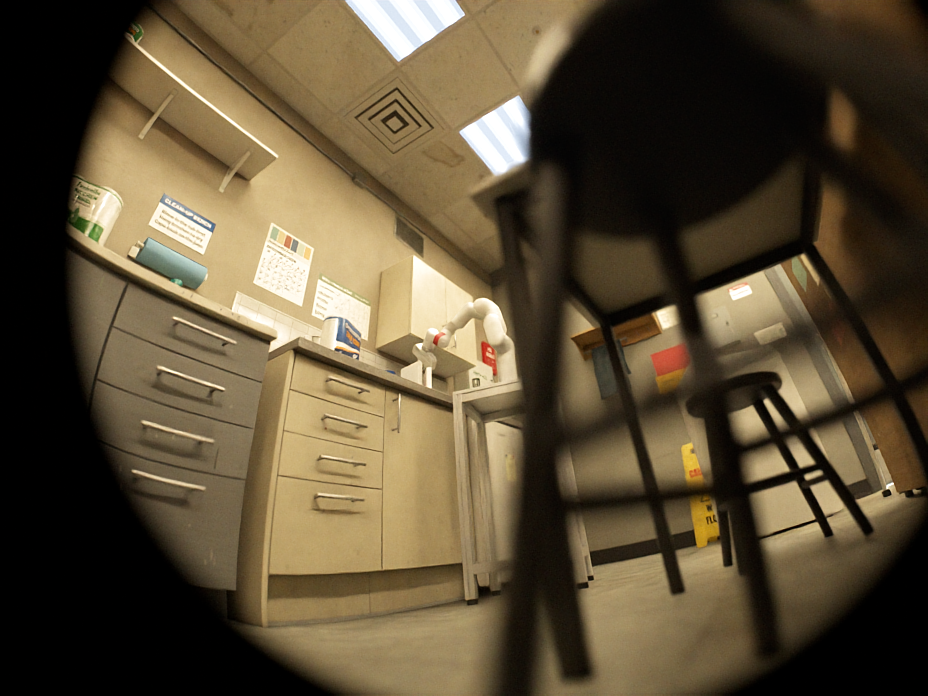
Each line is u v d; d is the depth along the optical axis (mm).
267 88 2564
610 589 1168
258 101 2450
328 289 2427
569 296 263
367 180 3234
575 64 293
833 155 324
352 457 1445
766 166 405
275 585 1050
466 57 2680
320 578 1186
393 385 1770
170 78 1637
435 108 2943
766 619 297
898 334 870
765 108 346
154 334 1009
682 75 311
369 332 2598
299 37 2375
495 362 3847
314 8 2260
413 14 2402
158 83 1637
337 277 2535
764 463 1827
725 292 3248
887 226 292
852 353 1249
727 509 342
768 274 3130
